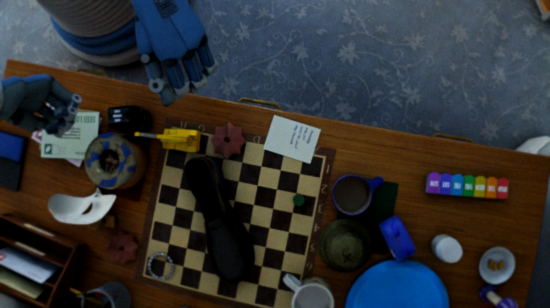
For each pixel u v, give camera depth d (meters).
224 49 1.905
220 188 1.026
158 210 1.077
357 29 1.860
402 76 1.808
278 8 1.911
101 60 1.832
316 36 1.873
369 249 0.998
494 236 0.983
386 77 1.814
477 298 0.962
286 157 1.068
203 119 1.104
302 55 1.866
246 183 1.067
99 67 1.954
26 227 1.049
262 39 1.895
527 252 0.967
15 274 1.015
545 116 1.715
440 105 1.772
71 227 1.093
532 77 1.748
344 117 1.805
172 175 1.089
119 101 1.136
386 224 0.946
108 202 1.028
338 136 1.063
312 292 0.999
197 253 1.050
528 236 0.973
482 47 1.792
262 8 1.919
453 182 0.992
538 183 0.992
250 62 1.884
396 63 1.819
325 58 1.854
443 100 1.774
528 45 1.772
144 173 1.079
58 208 1.034
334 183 1.046
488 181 0.983
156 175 1.093
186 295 1.035
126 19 1.696
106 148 1.026
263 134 1.083
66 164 1.123
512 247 0.973
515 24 1.792
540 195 0.986
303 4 1.903
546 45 1.763
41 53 2.000
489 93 1.758
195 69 0.916
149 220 1.075
